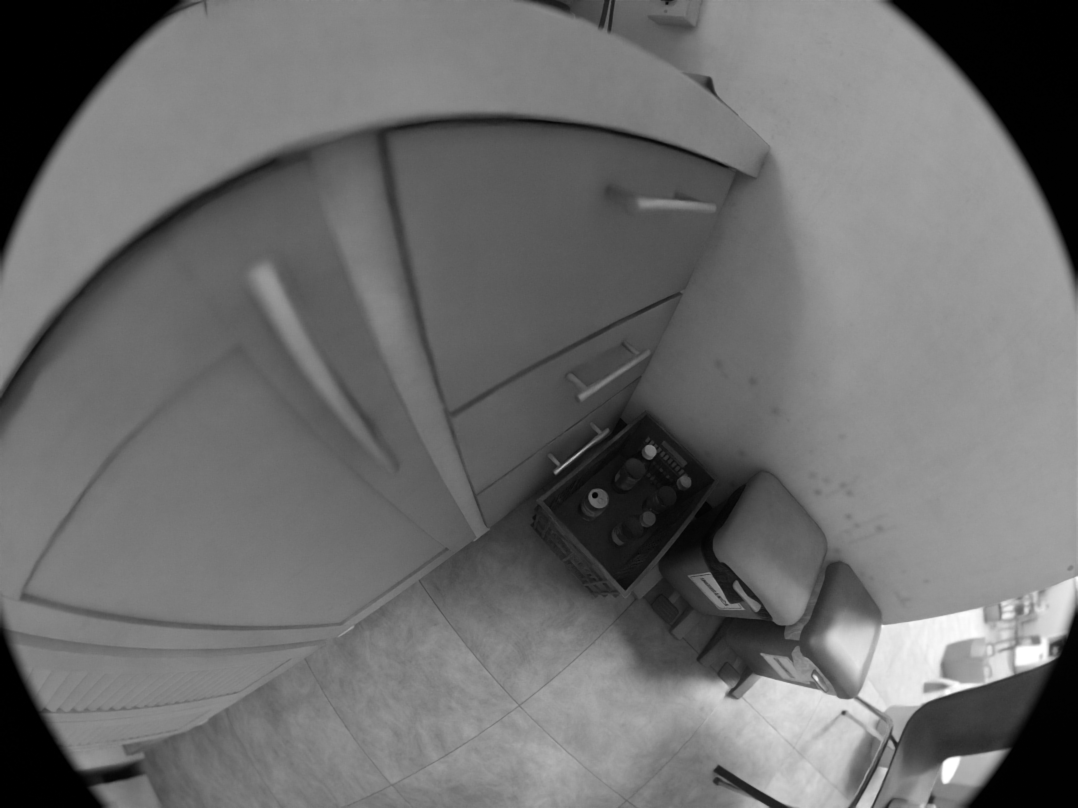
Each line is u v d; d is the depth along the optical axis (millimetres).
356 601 474
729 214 344
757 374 478
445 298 178
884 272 195
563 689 596
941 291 130
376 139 85
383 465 192
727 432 612
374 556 395
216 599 182
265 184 61
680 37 157
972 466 149
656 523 833
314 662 547
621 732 531
